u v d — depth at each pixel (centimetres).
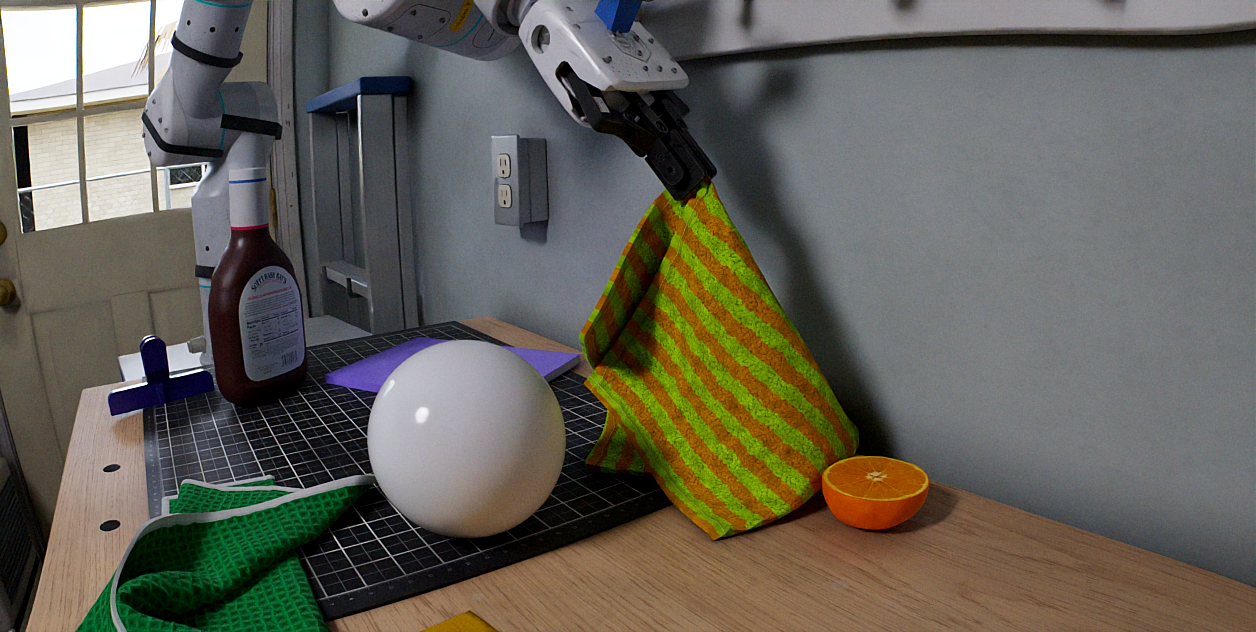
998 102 43.0
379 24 57.2
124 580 33.6
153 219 149.4
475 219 109.3
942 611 34.3
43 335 135.2
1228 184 30.5
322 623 34.1
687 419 51.3
